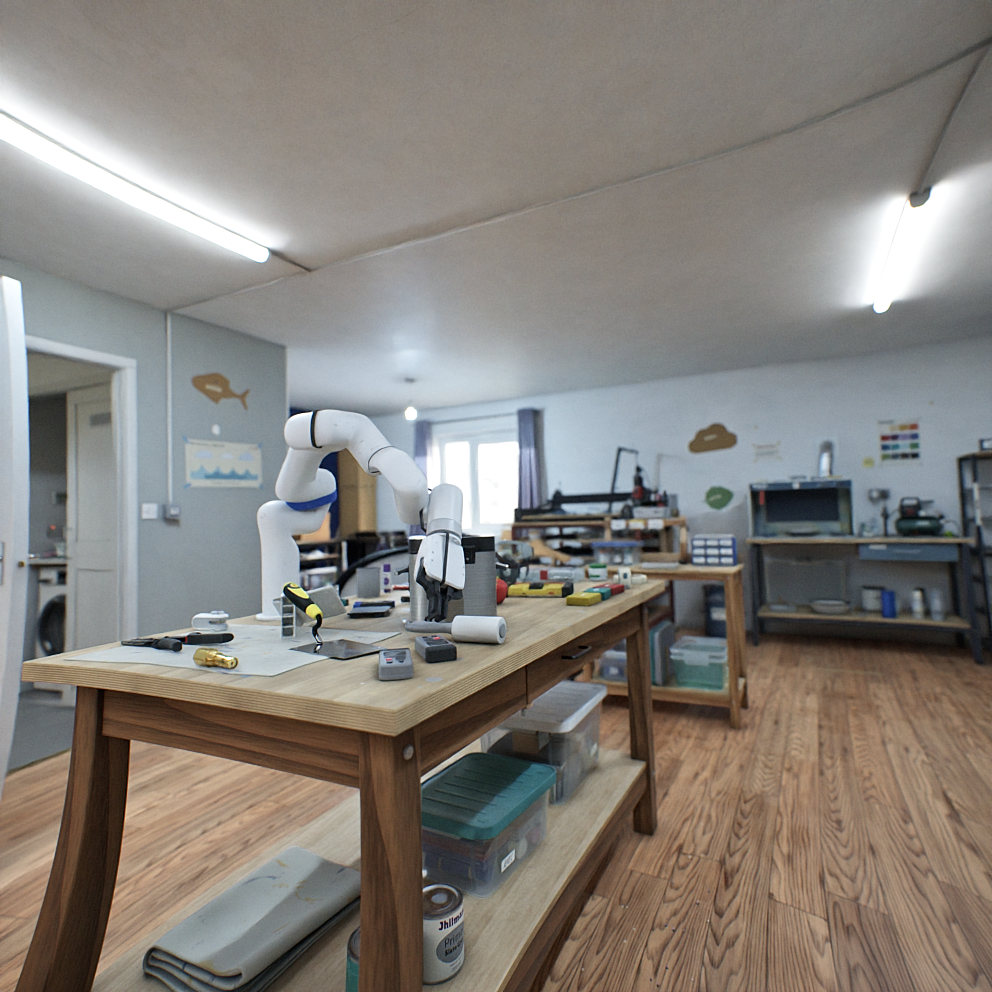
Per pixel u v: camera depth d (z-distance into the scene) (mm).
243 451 4107
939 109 2137
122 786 1279
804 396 5421
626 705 3536
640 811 2137
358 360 4936
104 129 2065
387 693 904
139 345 3519
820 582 5212
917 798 2411
